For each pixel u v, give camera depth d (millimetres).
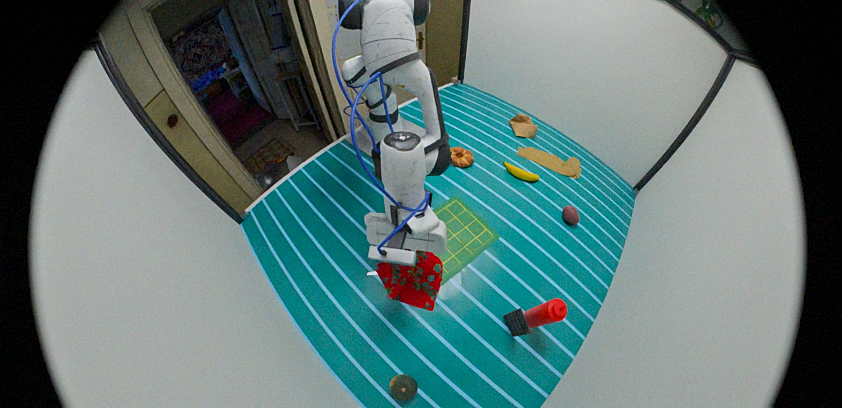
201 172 1032
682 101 337
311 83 1424
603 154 853
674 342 211
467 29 841
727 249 148
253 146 2420
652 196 603
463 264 667
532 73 835
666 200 477
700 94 237
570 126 902
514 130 931
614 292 558
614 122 692
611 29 378
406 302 624
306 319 606
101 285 72
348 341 580
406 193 420
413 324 599
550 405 444
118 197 135
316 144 2286
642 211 647
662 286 335
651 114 508
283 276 665
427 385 526
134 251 151
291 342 490
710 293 168
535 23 600
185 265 276
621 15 291
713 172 226
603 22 378
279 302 624
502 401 495
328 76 1276
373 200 780
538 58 746
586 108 762
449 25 1323
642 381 232
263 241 725
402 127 934
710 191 236
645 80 429
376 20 266
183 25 647
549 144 917
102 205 95
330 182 828
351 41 1130
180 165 424
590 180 820
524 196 776
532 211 747
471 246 692
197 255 336
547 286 629
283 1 784
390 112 777
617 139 735
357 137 930
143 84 342
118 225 127
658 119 492
